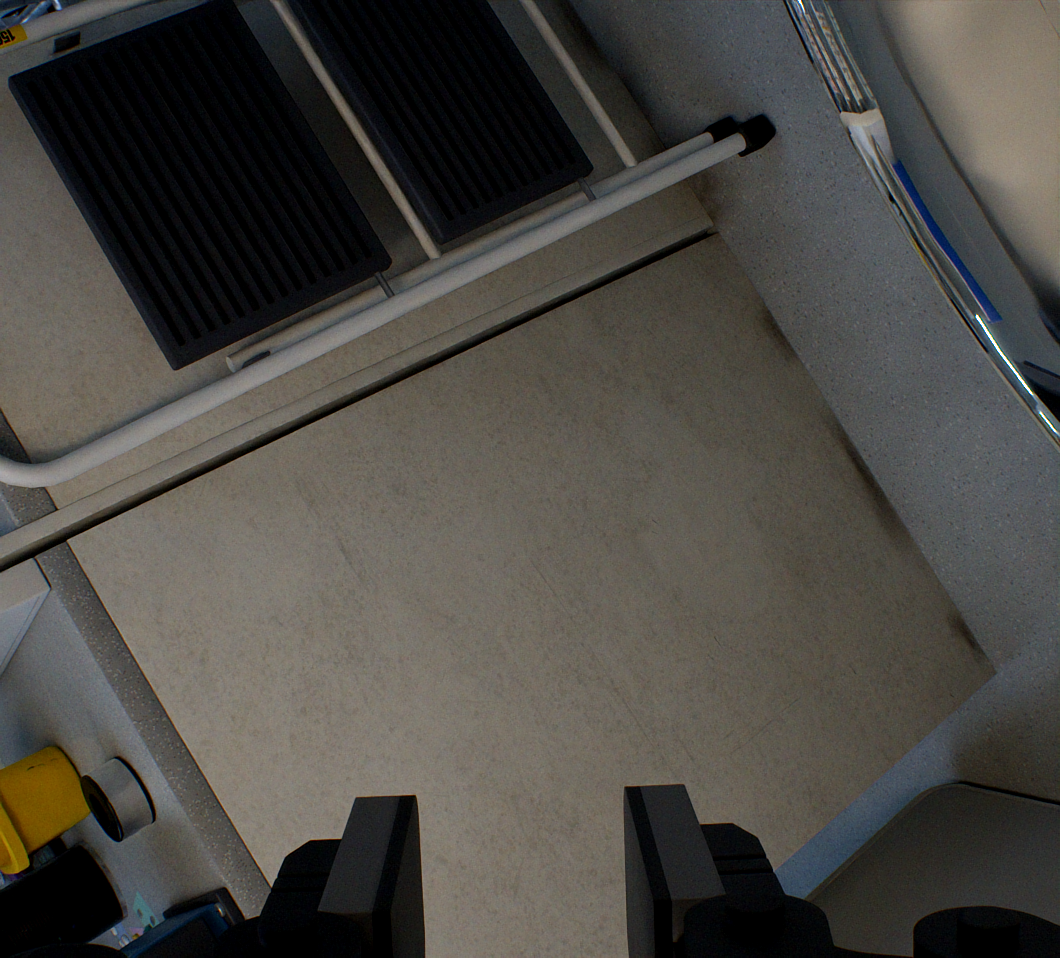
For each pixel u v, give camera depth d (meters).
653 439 1.619
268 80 1.447
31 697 1.483
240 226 1.392
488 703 1.413
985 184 0.108
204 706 1.283
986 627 1.719
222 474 1.369
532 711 1.431
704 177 1.760
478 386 1.537
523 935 1.344
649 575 1.552
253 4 1.579
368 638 1.379
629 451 1.598
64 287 1.362
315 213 1.423
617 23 1.761
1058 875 1.600
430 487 1.468
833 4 0.111
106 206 1.355
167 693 1.272
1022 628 1.678
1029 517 1.605
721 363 1.705
